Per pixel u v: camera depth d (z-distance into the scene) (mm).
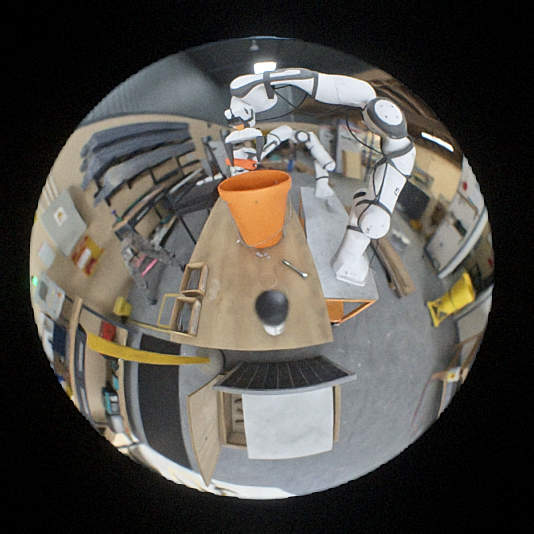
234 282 484
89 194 519
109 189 670
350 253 466
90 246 737
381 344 757
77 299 372
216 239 647
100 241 923
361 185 2844
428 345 473
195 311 393
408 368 474
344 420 421
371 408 401
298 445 247
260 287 459
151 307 1281
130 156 859
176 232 2181
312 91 105
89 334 134
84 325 482
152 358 378
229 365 892
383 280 1123
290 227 632
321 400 446
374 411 362
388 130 82
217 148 1863
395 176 170
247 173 473
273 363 826
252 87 120
